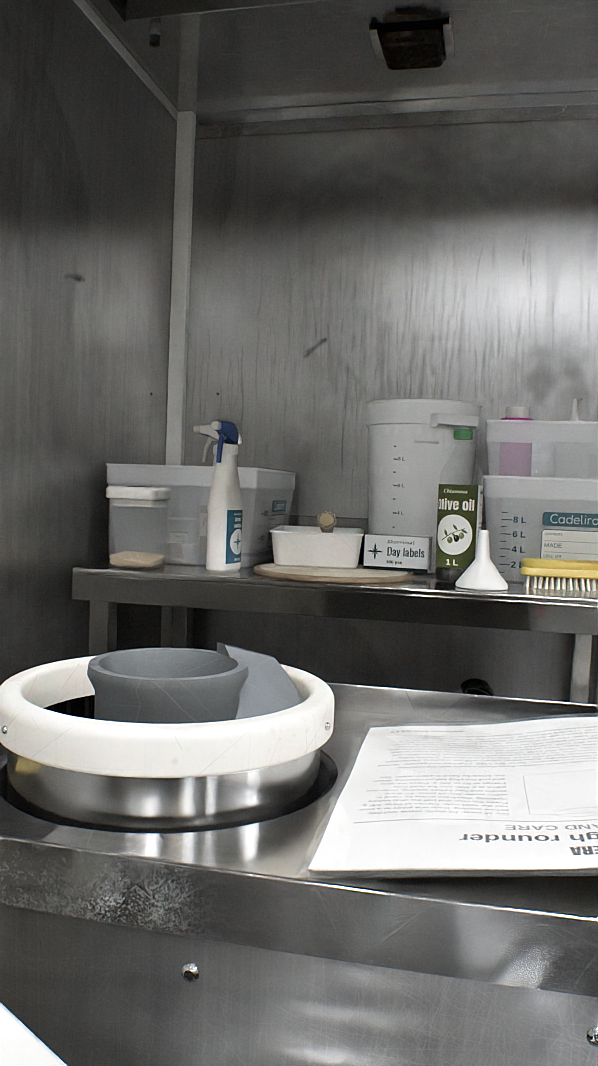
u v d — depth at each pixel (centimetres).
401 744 68.8
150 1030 43.0
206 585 151.2
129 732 51.7
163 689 58.0
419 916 39.0
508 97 187.1
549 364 188.4
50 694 67.8
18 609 145.0
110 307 173.7
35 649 151.1
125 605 188.5
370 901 39.5
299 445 202.0
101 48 162.9
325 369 199.7
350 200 196.5
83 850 42.8
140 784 52.6
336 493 200.5
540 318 188.3
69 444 160.0
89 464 168.4
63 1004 44.1
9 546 141.4
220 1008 42.1
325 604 146.5
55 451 155.0
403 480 170.1
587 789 54.8
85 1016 43.9
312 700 60.5
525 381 189.7
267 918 40.7
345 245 197.3
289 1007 41.3
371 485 177.1
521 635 192.5
